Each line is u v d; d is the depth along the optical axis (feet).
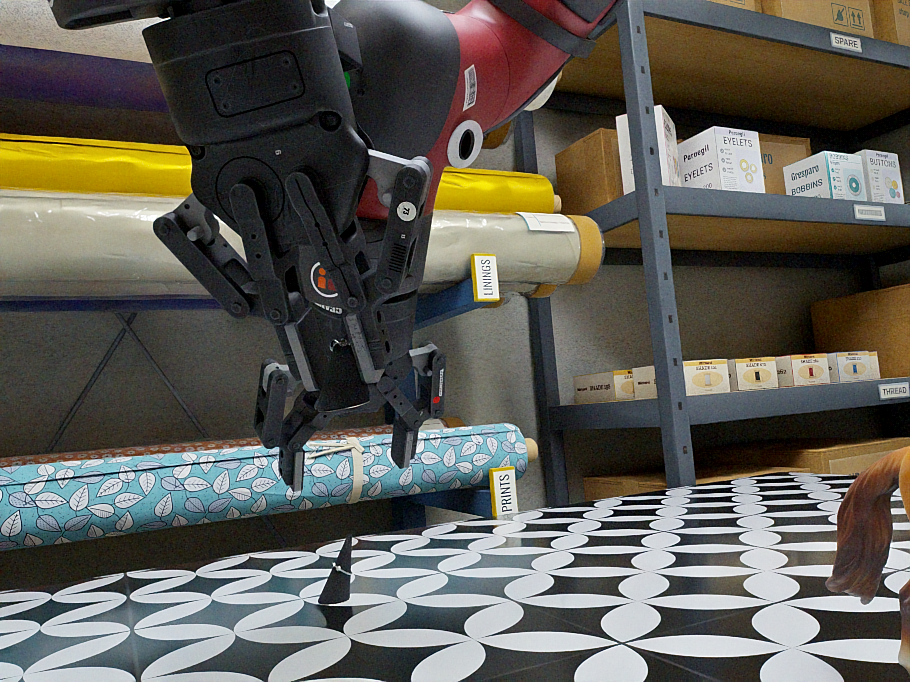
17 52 3.554
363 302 1.101
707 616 1.612
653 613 1.667
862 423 7.022
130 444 4.267
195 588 2.342
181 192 3.381
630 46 4.342
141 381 4.333
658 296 4.194
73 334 4.209
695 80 5.761
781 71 5.726
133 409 4.296
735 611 1.631
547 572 2.161
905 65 5.501
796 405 4.565
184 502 3.057
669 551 2.312
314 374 1.176
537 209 4.225
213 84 0.913
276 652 1.608
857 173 5.422
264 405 1.659
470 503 3.812
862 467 4.878
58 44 3.261
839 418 6.892
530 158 5.487
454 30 1.448
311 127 1.002
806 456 4.803
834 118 6.846
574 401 5.633
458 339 5.269
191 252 1.108
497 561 2.375
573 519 3.101
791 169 5.537
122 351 4.309
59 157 3.156
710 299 6.369
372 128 1.377
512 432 3.821
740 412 4.355
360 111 1.367
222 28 0.887
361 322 1.134
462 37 1.508
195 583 2.420
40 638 1.887
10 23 3.107
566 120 5.929
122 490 2.961
